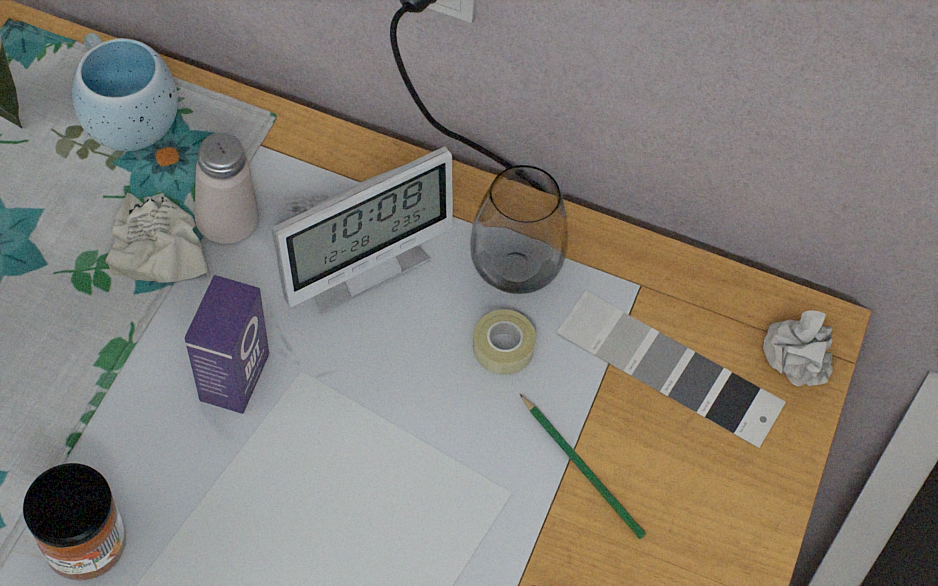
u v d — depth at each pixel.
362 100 1.403
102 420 1.201
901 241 1.256
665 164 1.299
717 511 1.181
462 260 1.300
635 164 1.316
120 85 1.367
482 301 1.278
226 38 1.411
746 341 1.267
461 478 1.186
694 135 1.253
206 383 1.180
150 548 1.143
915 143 1.156
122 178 1.330
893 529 1.563
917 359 1.381
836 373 1.254
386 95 1.382
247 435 1.199
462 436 1.207
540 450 1.203
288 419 1.208
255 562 1.140
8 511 1.153
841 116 1.165
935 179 1.179
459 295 1.280
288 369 1.234
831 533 1.718
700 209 1.331
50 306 1.254
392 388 1.228
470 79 1.313
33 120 1.361
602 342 1.259
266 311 1.263
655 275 1.300
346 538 1.154
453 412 1.218
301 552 1.146
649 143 1.285
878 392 1.450
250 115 1.375
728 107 1.208
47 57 1.402
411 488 1.179
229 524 1.156
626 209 1.375
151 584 1.127
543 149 1.352
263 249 1.297
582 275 1.297
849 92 1.140
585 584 1.143
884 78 1.114
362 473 1.184
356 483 1.179
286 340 1.248
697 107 1.223
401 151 1.362
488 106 1.334
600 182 1.358
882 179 1.204
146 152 1.346
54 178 1.323
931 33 1.061
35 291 1.262
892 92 1.122
